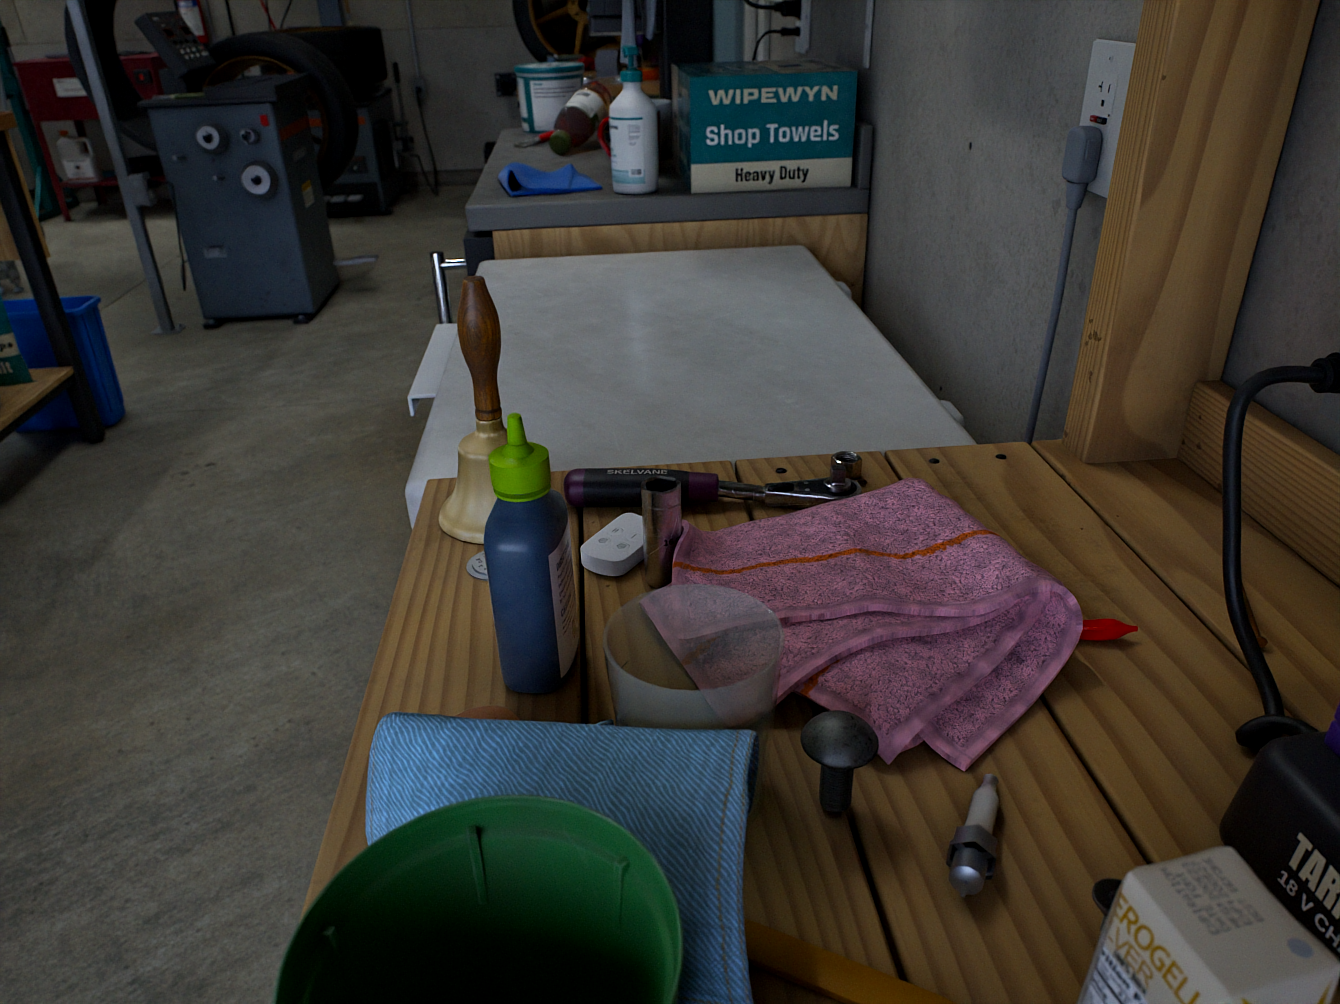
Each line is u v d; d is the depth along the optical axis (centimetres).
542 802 29.3
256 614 212.3
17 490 268.6
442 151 643.8
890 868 38.1
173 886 148.2
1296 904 34.2
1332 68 55.4
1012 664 47.4
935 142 119.4
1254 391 45.1
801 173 147.0
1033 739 44.3
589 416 90.8
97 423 293.7
